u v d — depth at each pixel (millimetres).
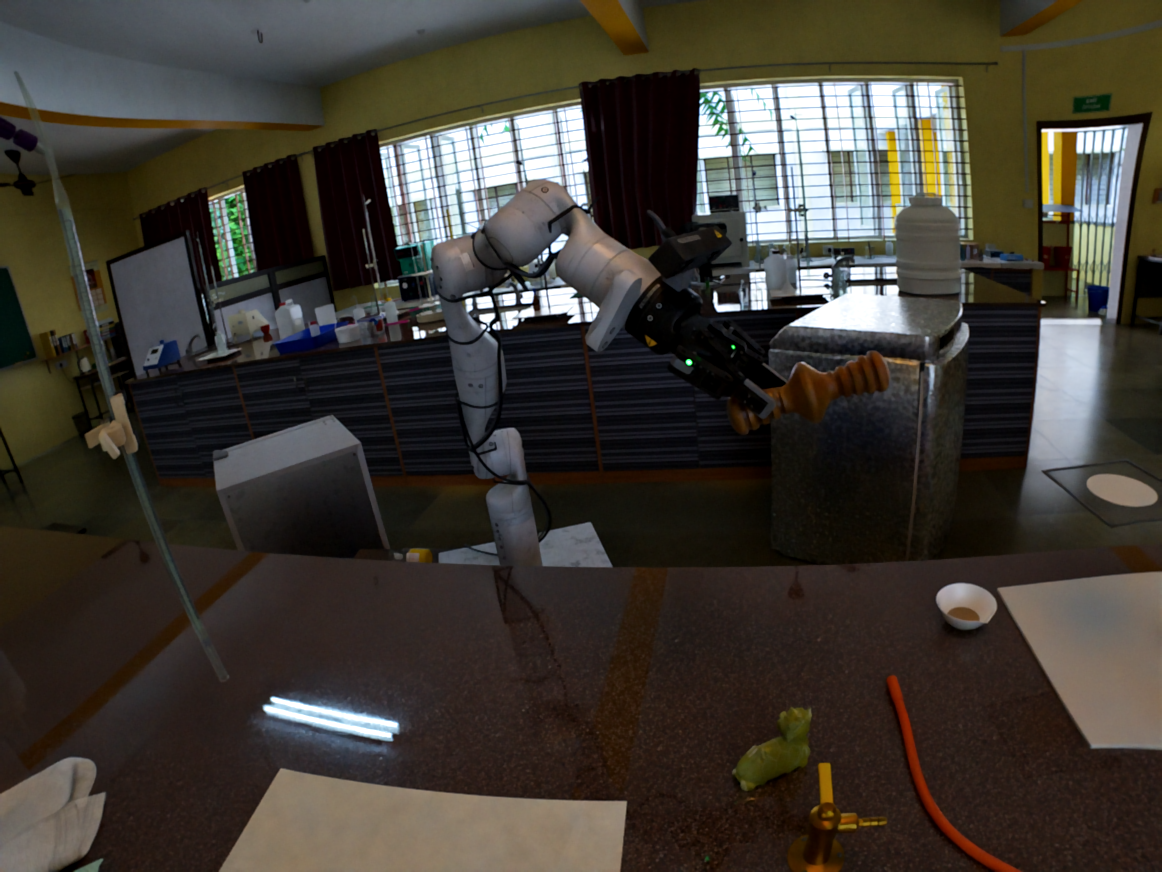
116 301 5433
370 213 6681
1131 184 4750
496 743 676
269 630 929
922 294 2828
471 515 3263
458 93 6061
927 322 1988
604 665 785
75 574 1166
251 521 1764
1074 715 530
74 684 797
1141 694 532
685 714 683
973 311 2622
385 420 3592
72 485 4740
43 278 6184
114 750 664
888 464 2049
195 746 678
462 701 749
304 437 2052
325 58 5274
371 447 3689
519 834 551
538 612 913
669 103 5579
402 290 6511
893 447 2016
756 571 932
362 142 6414
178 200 7144
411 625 915
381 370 3473
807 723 564
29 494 4690
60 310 6459
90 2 2955
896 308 2247
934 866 432
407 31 5060
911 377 1891
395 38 5195
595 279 632
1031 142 4877
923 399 1887
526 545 1292
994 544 2285
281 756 667
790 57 5212
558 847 532
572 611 905
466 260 928
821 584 873
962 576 817
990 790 486
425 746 679
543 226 659
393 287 7089
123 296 5405
